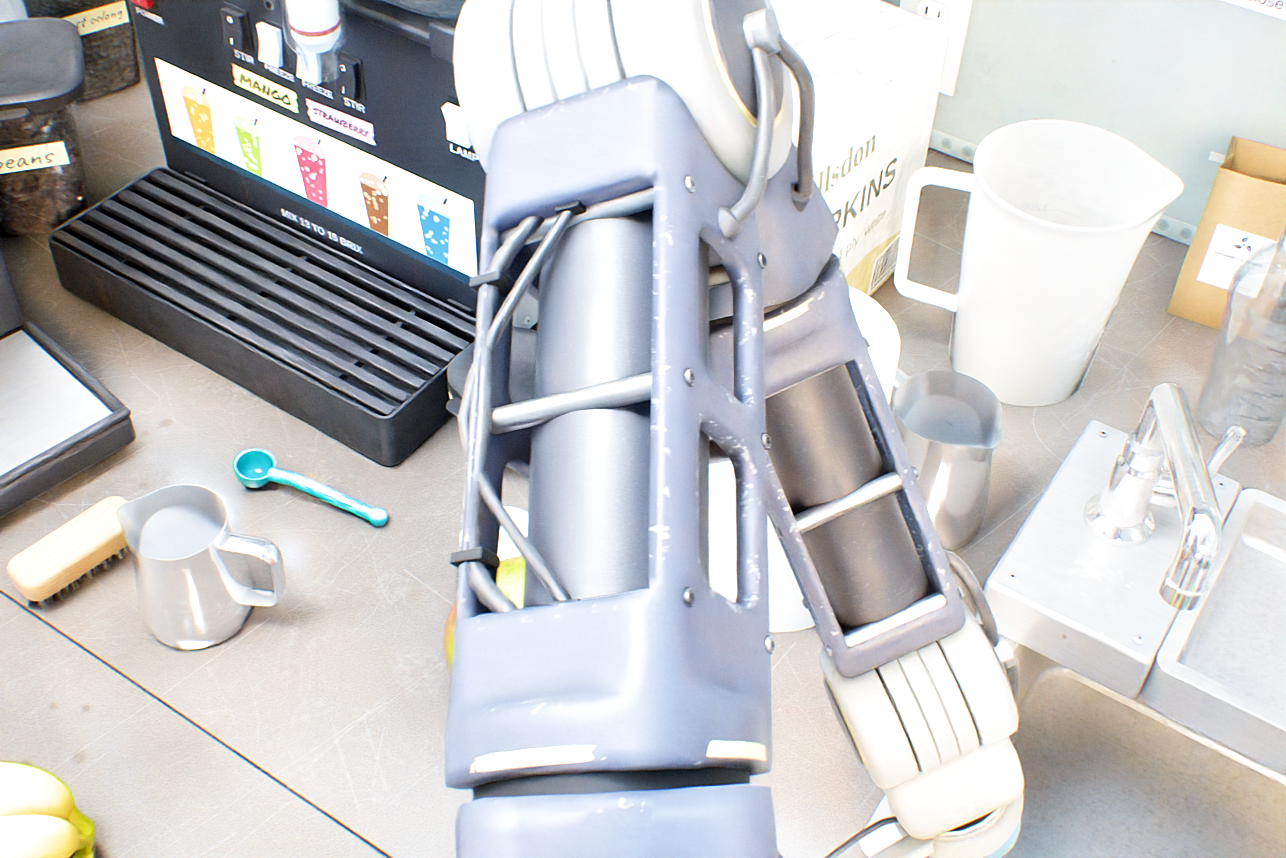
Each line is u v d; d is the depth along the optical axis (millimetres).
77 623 1036
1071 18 1317
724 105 490
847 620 656
